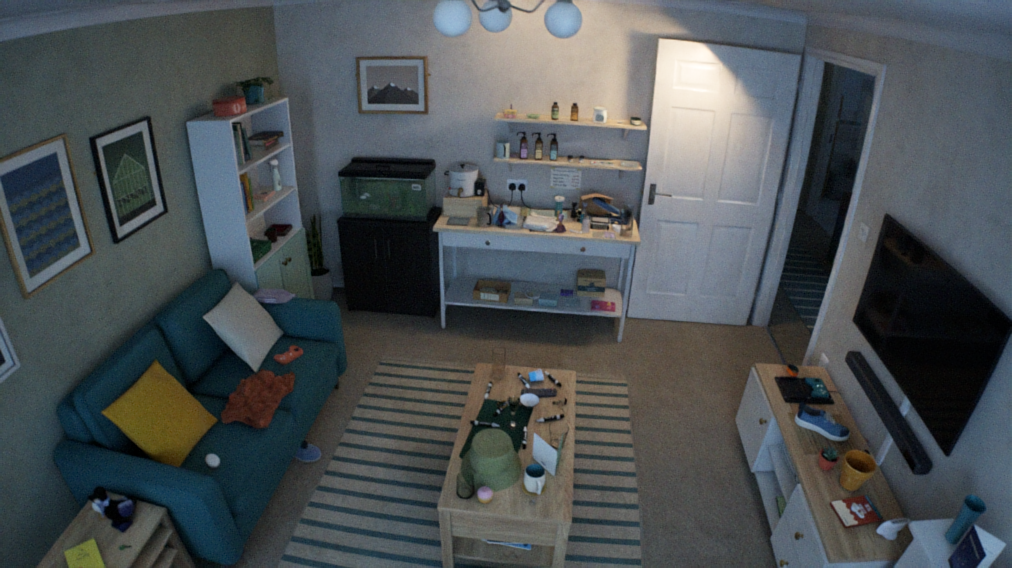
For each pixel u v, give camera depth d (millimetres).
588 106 3668
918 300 1930
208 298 2780
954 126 1783
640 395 3389
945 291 1753
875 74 2387
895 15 1764
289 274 3641
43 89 1831
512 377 2807
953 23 1455
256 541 2356
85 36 2002
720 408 3266
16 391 1821
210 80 3007
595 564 2318
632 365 3667
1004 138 1493
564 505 2083
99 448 1998
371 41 3632
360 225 3860
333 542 2388
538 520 2031
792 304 4413
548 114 3729
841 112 6768
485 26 1820
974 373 1545
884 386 2237
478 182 3741
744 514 2537
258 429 2416
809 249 5458
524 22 3463
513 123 3788
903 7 1338
